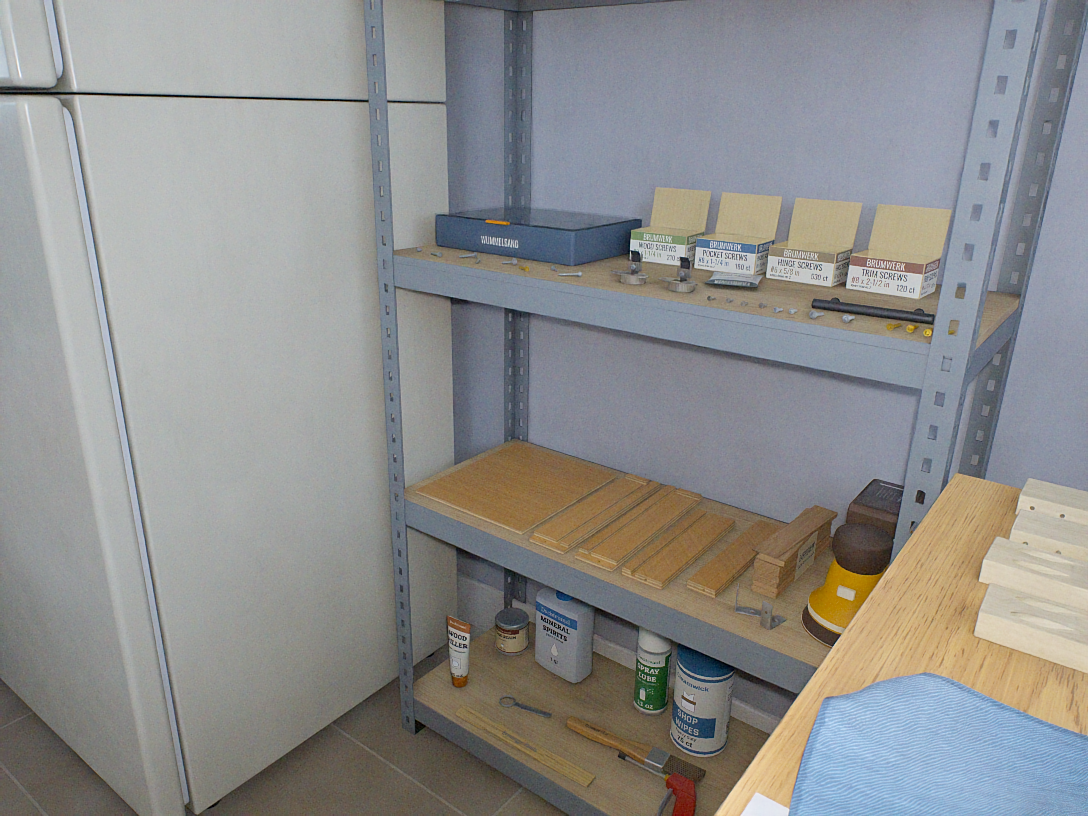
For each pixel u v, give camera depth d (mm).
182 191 1125
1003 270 1091
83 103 1001
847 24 1135
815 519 1262
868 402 1257
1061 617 519
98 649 1276
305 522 1434
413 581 1704
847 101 1161
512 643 1715
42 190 988
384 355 1373
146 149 1074
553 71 1444
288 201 1262
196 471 1239
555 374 1625
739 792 405
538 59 1456
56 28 971
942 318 824
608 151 1419
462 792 1491
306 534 1442
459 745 1543
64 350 1056
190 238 1149
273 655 1443
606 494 1451
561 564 1250
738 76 1246
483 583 1924
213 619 1324
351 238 1376
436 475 1544
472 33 1529
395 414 1396
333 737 1616
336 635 1558
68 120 1004
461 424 1832
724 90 1265
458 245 1356
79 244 1034
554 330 1597
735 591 1185
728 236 1253
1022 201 1057
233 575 1336
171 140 1097
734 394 1394
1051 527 634
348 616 1573
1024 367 1113
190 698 1323
